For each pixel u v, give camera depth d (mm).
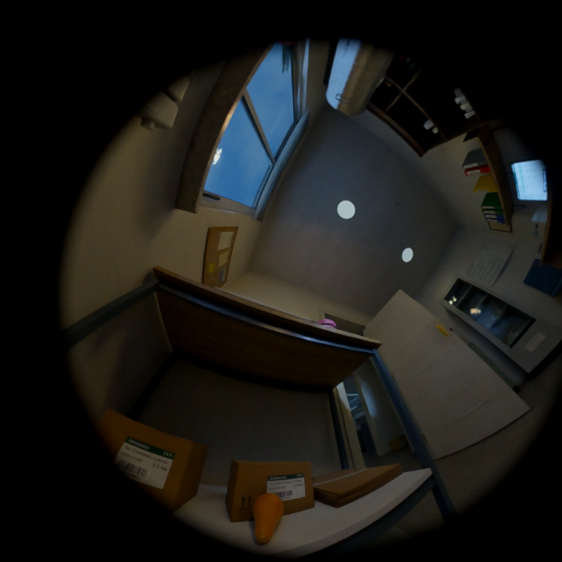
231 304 465
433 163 1132
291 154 1106
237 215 922
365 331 2288
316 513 118
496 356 1042
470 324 1359
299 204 1759
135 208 180
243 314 476
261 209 1287
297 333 539
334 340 610
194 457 157
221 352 597
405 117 655
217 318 489
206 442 337
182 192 309
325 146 1311
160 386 392
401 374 1322
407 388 1167
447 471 316
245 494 123
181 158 232
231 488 137
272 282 2101
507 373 824
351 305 2826
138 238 232
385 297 2841
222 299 449
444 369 945
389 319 1901
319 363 716
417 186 1666
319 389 852
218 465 283
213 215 620
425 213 1937
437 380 949
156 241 313
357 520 82
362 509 110
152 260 324
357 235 2104
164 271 353
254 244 1826
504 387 438
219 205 673
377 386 3295
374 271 2485
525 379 588
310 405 776
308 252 2169
